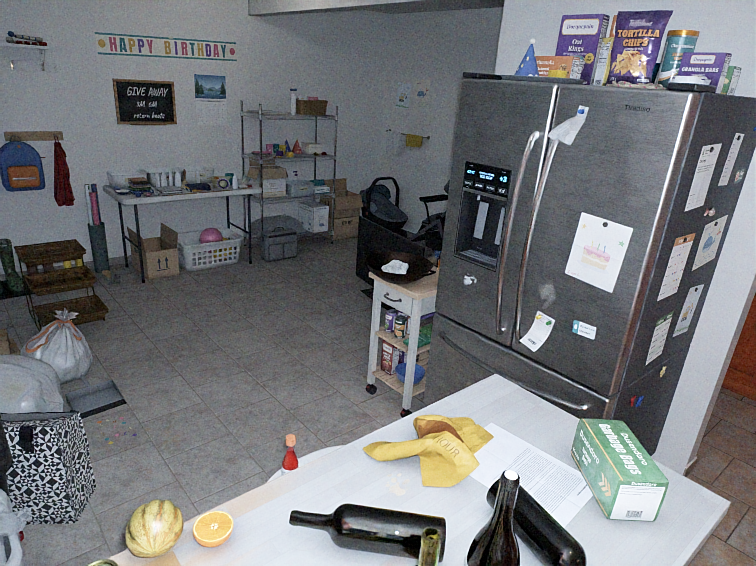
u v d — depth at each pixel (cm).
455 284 241.4
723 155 187.2
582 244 189.6
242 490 232.3
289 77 527.9
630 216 174.7
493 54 489.5
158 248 485.7
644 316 188.5
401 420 135.9
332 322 396.4
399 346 279.1
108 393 292.5
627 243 177.1
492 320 228.7
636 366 200.9
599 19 221.1
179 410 283.2
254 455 253.9
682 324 222.0
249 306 413.3
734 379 330.6
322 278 480.6
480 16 492.4
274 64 513.2
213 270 481.1
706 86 158.0
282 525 101.9
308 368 332.5
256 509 105.1
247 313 401.2
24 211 418.1
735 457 277.4
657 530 107.0
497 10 477.5
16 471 197.5
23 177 394.8
